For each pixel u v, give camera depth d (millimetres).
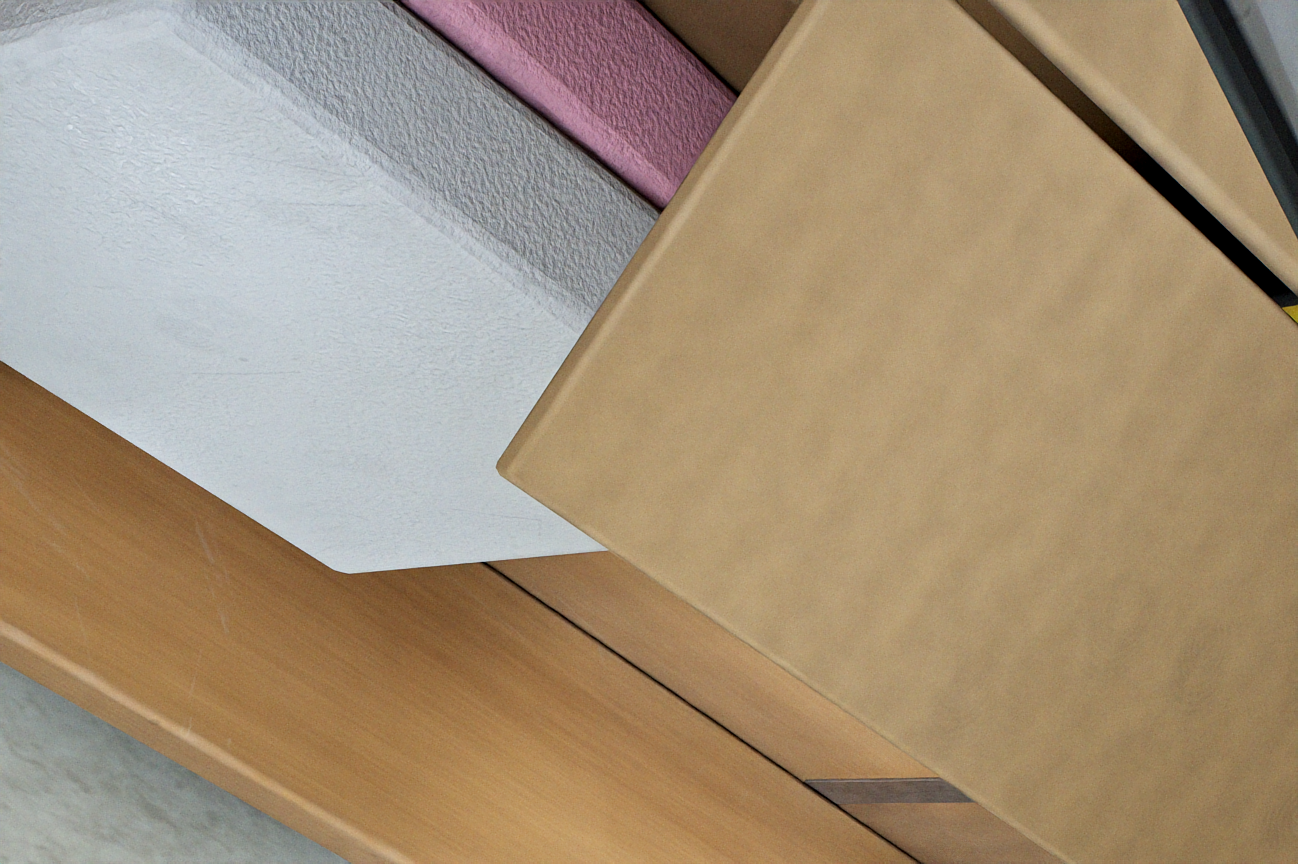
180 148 517
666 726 841
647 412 386
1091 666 439
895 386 403
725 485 396
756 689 829
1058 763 443
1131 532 433
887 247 394
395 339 560
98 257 559
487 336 551
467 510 619
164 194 532
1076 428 420
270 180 519
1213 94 415
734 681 828
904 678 423
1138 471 429
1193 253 418
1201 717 453
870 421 403
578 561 782
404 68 515
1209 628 447
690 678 833
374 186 514
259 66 495
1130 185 409
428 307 546
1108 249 411
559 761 812
